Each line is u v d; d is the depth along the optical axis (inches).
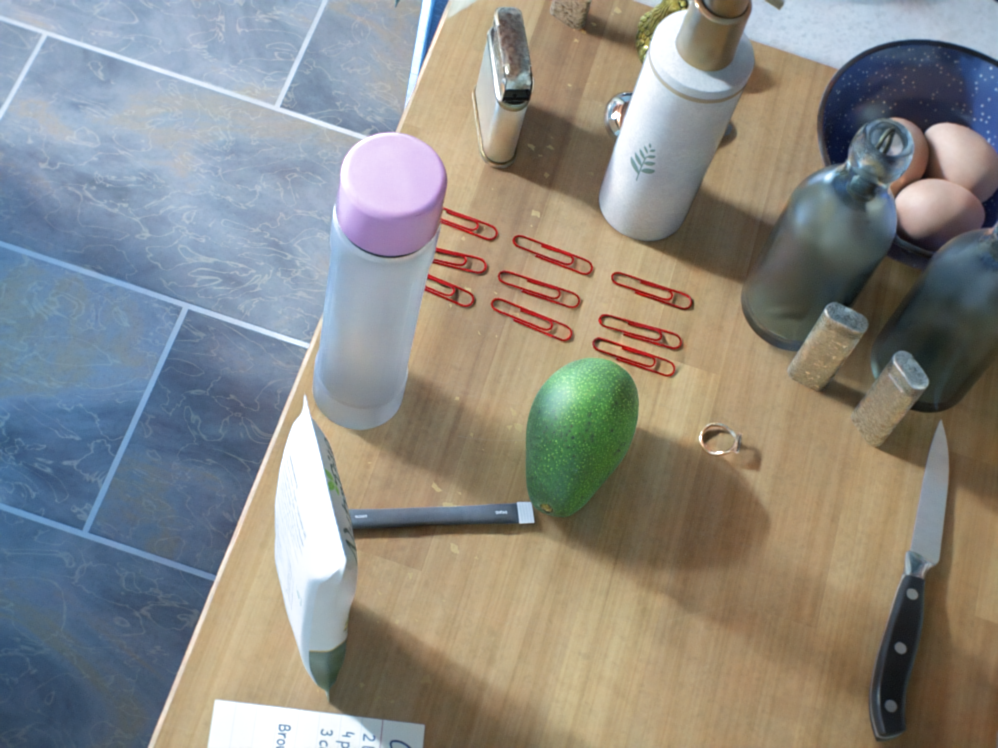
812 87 42.95
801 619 36.14
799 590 36.45
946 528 37.69
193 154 82.24
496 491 36.45
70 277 78.15
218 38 85.67
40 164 80.69
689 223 40.43
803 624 36.10
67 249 78.80
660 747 34.37
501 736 33.98
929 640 36.37
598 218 40.10
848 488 37.78
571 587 35.69
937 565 37.23
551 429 35.18
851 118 41.55
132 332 77.33
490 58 38.93
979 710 35.79
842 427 38.48
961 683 36.02
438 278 38.61
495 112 38.83
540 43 42.27
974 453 38.69
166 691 69.98
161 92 83.63
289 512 29.20
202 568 72.66
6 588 70.95
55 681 69.47
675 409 38.04
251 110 83.94
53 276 78.04
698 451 37.63
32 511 72.68
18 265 78.03
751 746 34.67
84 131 81.92
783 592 36.37
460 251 39.10
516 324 38.43
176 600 71.84
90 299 77.78
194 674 33.62
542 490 35.40
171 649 70.83
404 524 35.56
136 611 71.35
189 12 86.15
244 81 84.68
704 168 37.93
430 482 36.31
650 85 35.82
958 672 36.12
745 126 42.04
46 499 73.02
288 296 79.41
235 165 82.31
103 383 75.94
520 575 35.64
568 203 40.17
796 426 38.31
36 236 78.87
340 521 28.28
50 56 83.63
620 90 41.97
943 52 41.29
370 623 34.66
